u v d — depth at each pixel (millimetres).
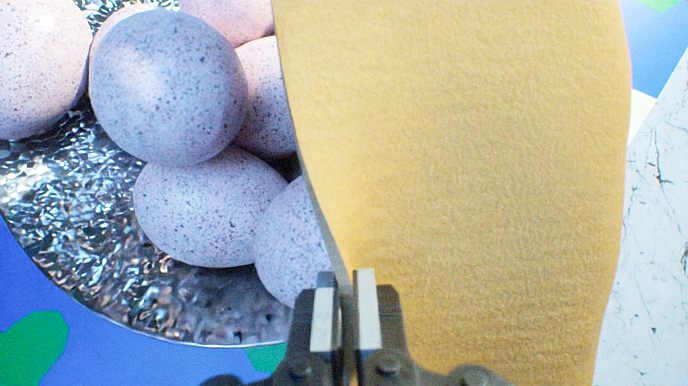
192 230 183
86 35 214
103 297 207
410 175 147
